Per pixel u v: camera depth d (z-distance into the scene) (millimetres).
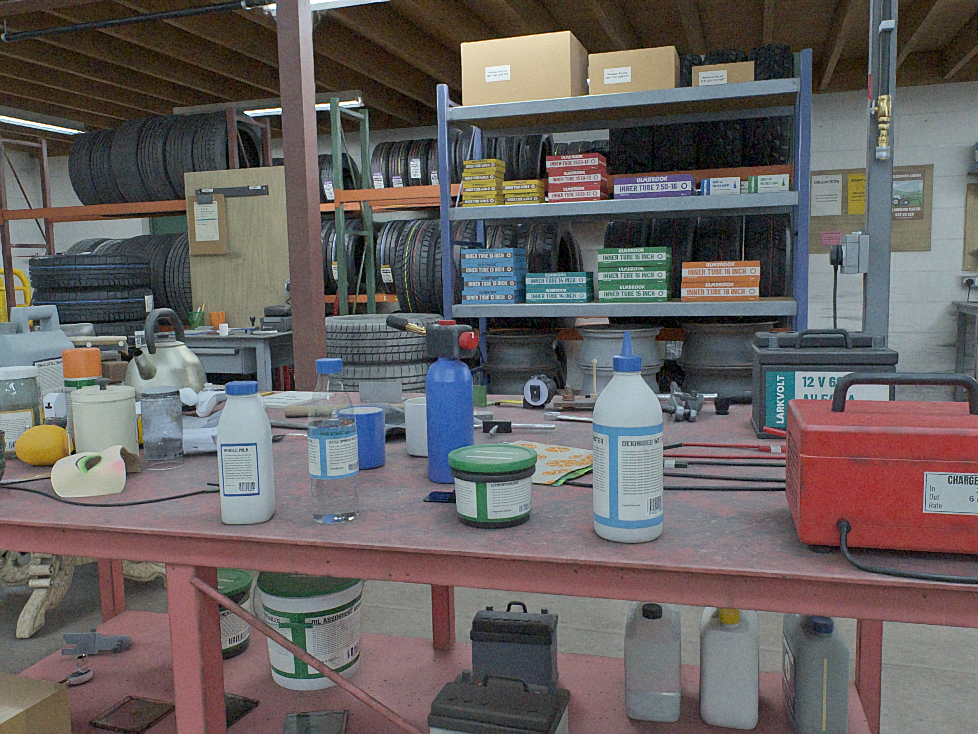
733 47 5581
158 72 5123
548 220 3911
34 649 2702
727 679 1777
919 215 5957
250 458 1076
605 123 3780
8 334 1961
